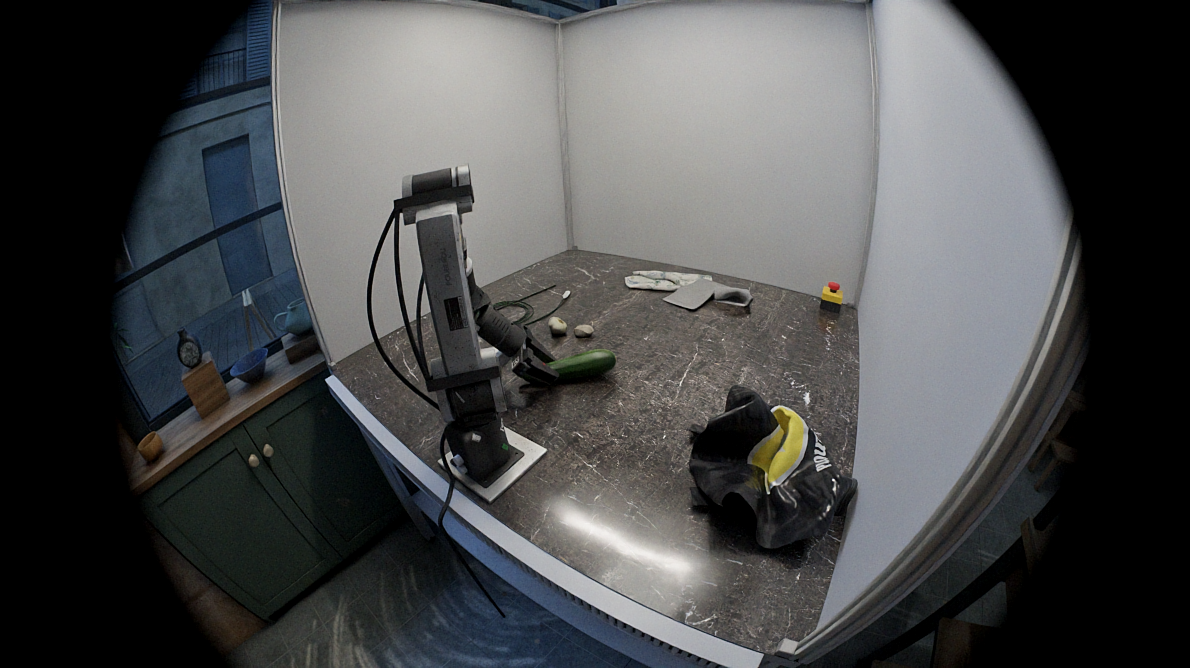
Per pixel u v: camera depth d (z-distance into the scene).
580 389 0.740
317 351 0.950
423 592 1.041
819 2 0.611
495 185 1.178
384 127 0.774
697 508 0.484
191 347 0.598
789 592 0.347
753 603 0.345
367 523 1.128
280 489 0.807
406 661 0.787
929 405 0.250
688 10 0.849
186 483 0.510
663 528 0.460
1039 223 0.089
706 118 1.040
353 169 0.749
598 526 0.469
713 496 0.447
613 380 0.762
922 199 0.348
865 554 0.276
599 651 0.891
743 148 1.025
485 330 0.658
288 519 0.835
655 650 0.718
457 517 0.508
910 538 0.191
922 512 0.190
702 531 0.449
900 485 0.262
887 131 0.601
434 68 0.812
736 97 0.947
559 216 1.496
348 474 1.041
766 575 0.375
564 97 1.266
